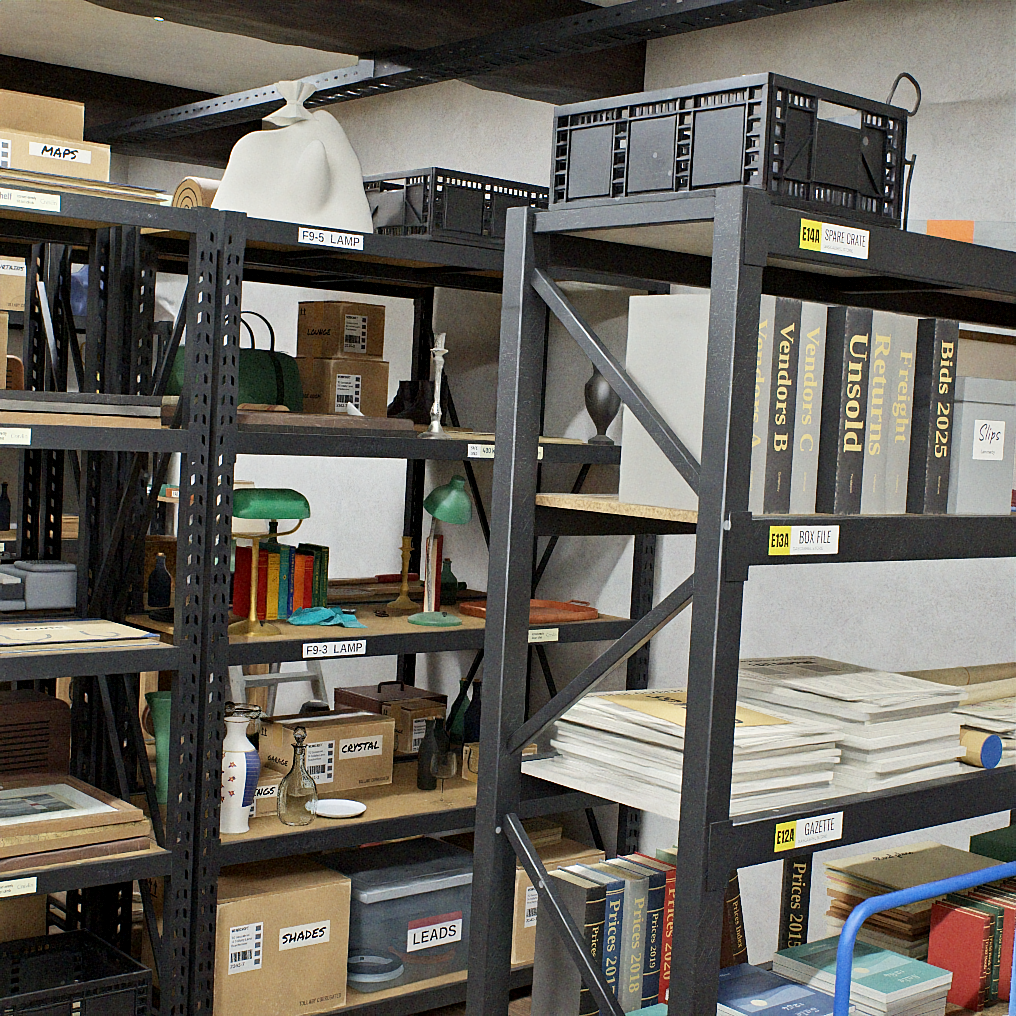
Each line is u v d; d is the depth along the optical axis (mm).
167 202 5023
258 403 5174
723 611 2449
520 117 5633
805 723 2726
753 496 2573
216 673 4071
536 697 5562
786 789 2664
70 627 4080
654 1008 2921
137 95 6561
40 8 5409
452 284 5184
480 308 5800
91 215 3759
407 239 4350
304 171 4244
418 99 6087
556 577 5484
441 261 4429
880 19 4458
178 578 4008
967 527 2855
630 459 2725
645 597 5043
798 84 2527
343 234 4215
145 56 6104
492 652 2846
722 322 2433
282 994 4327
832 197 2821
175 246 4539
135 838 4033
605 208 2651
